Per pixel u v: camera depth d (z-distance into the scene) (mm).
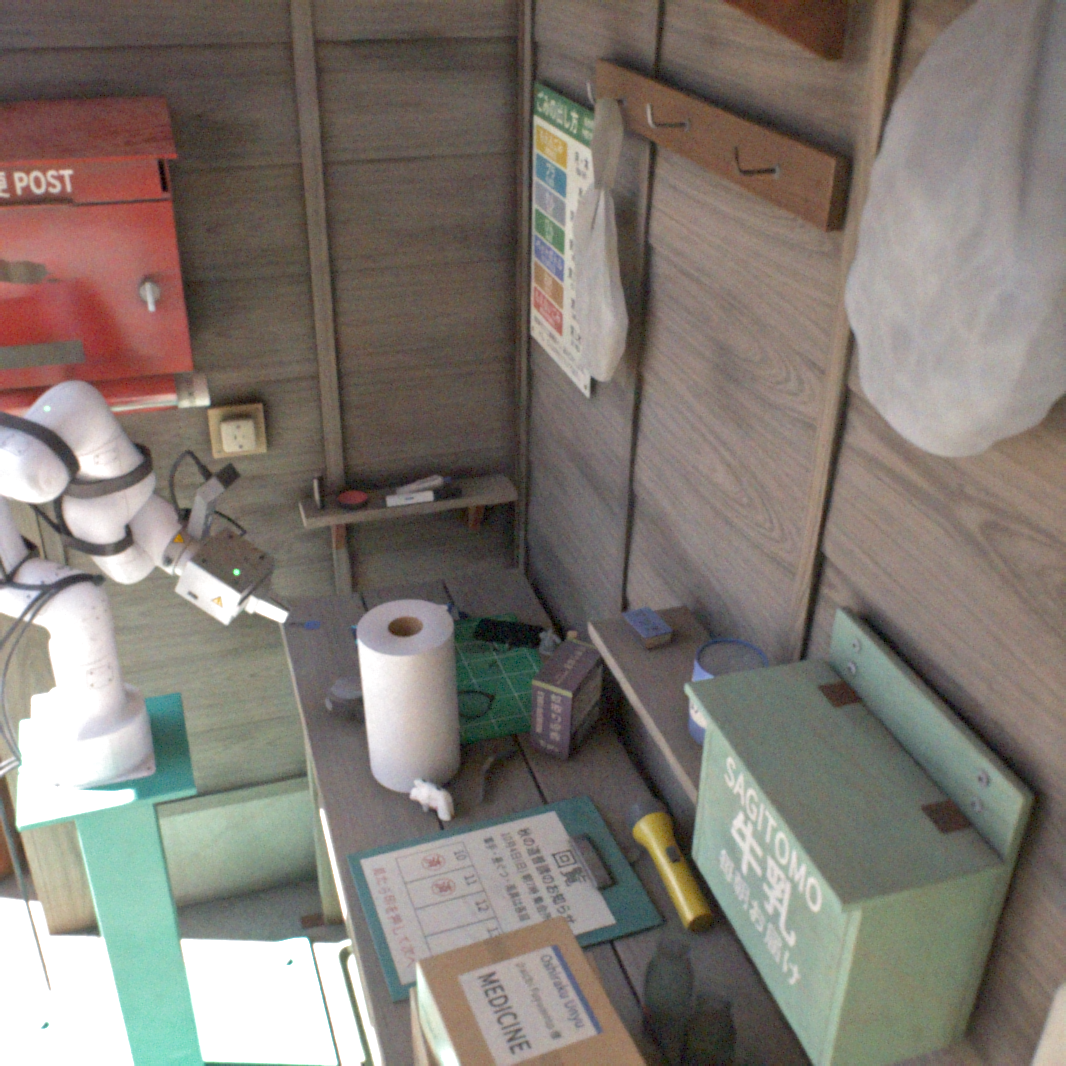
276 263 1798
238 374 1862
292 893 2368
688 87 1252
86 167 1487
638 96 1325
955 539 923
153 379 1715
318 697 1783
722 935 1402
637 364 1487
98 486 1456
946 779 939
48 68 1588
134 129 1539
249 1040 2060
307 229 1790
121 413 1736
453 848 1507
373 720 1565
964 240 700
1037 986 904
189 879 2306
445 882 1457
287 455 1953
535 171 1756
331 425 1944
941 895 879
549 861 1490
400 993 1316
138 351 1615
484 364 1988
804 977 962
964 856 881
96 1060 2021
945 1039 977
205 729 2167
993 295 668
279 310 1838
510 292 1939
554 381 1835
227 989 2151
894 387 813
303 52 1663
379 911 1416
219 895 2348
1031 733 862
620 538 1625
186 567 1549
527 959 1112
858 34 955
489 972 1099
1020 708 870
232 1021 2092
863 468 1035
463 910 1419
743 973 1354
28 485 1339
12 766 1568
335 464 1979
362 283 1858
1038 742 855
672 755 1195
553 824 1547
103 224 1525
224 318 1817
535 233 1797
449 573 2162
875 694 1024
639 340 1472
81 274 1545
